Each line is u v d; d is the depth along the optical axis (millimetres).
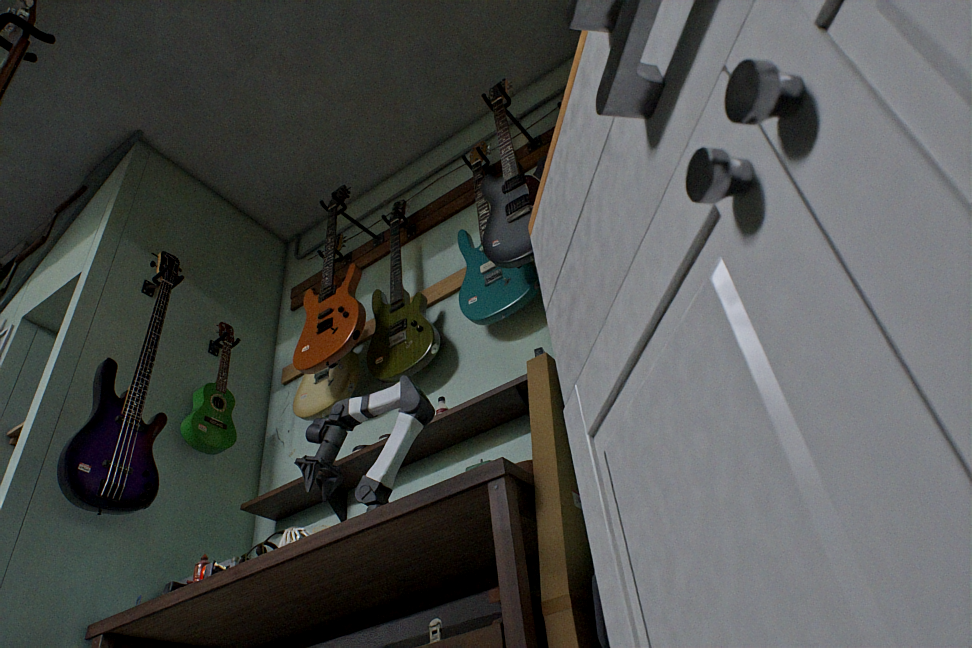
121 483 2074
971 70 221
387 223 2843
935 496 232
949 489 227
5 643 1757
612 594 529
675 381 428
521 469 1419
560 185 696
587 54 617
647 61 483
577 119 643
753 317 353
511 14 2717
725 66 380
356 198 3386
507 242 2062
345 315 2359
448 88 2951
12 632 1780
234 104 2895
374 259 2992
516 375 2204
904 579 245
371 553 1648
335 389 2502
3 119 2828
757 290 340
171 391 2540
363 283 2983
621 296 521
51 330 2742
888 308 254
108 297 2480
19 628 1797
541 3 2694
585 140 618
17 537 1887
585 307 610
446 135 3146
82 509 2072
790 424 319
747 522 345
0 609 1779
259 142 3060
